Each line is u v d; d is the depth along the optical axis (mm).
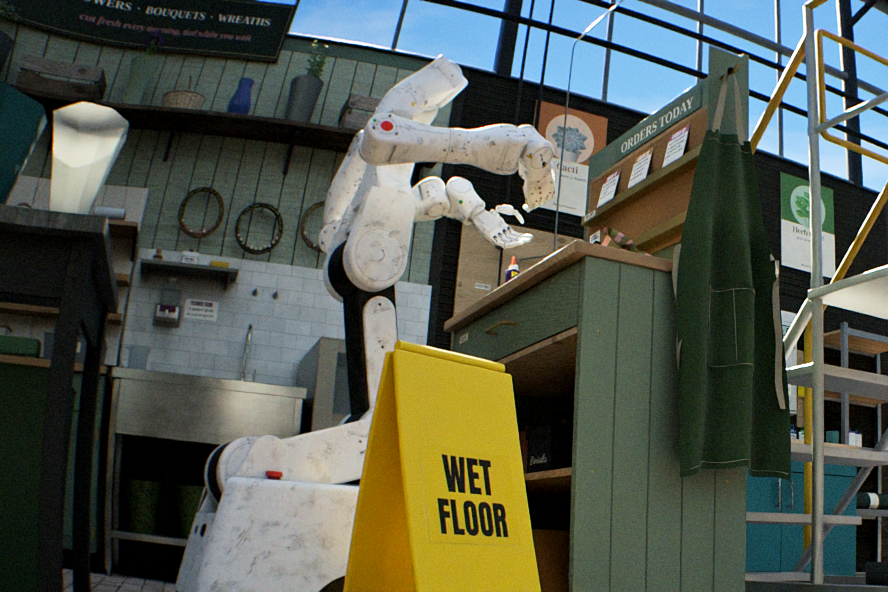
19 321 3123
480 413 1516
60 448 1378
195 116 3605
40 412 1522
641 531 1992
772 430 2158
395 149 1734
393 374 1422
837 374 2551
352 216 2027
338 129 4085
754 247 2229
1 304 2984
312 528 1622
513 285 2242
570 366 2346
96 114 3291
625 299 2030
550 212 5088
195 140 3808
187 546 1708
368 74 4456
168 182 3711
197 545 1617
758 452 2158
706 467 2062
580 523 1906
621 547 1958
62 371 1391
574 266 2022
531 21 4973
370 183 1976
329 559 1623
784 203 6158
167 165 3705
